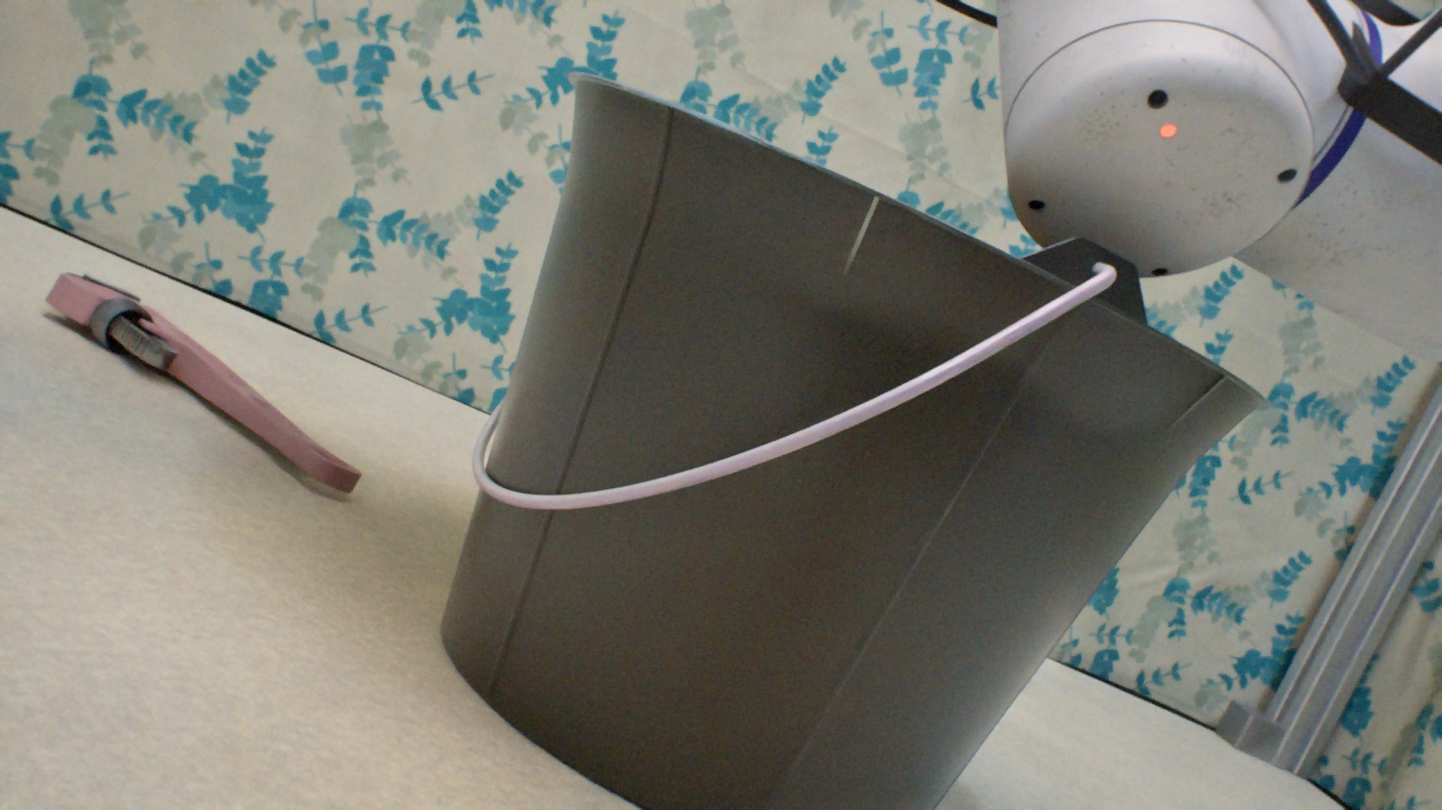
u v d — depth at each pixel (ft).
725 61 3.846
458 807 1.517
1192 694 4.532
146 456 2.173
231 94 3.633
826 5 3.906
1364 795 4.296
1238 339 4.290
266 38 3.626
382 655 1.828
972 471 1.631
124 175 3.628
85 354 2.578
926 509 1.638
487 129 3.773
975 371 1.590
